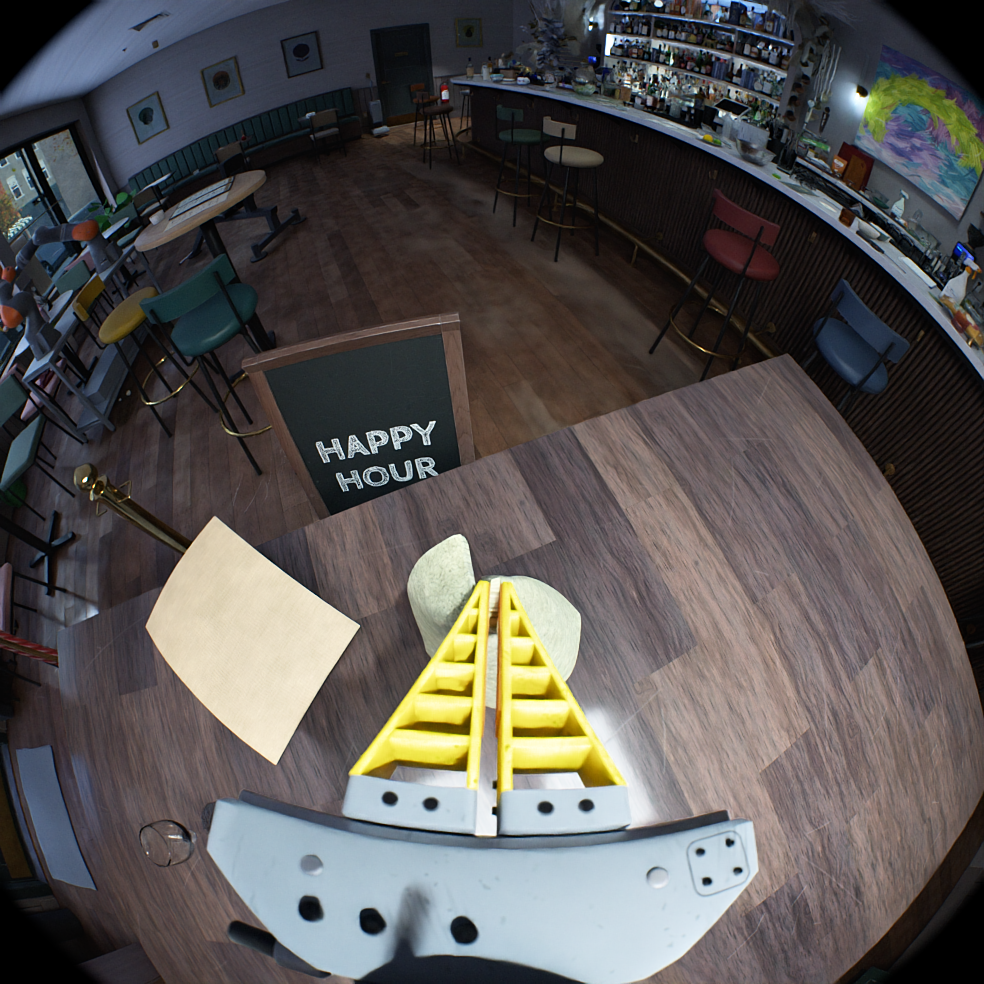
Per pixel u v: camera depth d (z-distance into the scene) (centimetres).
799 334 166.6
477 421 177.3
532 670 13.1
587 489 60.6
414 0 302.1
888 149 125.3
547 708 11.6
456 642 14.4
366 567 55.2
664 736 43.1
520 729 12.4
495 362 194.9
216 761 40.4
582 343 201.8
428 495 60.5
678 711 44.6
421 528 58.0
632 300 222.7
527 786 41.1
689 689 45.9
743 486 60.4
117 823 30.9
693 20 170.6
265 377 80.6
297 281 244.4
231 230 320.1
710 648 48.4
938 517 112.1
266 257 271.1
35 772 78.6
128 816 32.3
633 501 59.5
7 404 117.2
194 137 361.9
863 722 39.1
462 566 19.7
